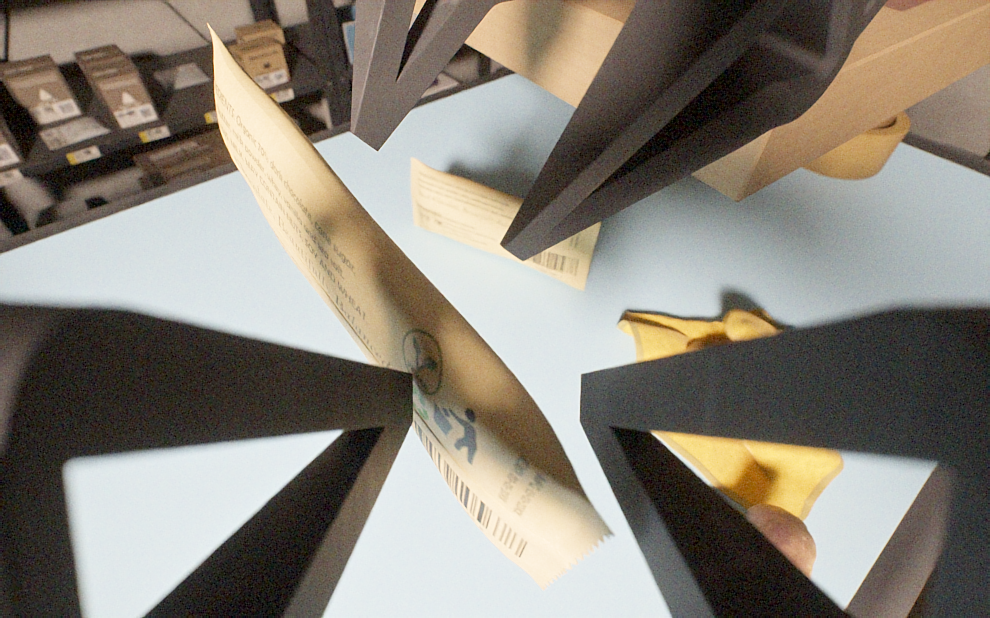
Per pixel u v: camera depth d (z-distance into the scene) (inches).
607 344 14.28
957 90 61.45
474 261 16.45
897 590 10.25
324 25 55.37
